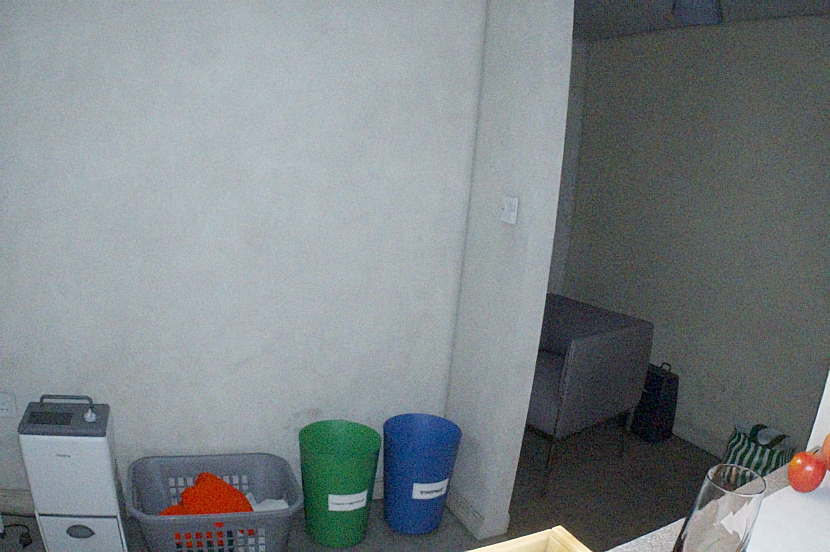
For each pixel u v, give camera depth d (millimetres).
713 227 2779
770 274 2431
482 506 1939
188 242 1685
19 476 1529
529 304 1794
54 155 1436
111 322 1617
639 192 3302
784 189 2340
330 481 1724
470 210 2069
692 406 2869
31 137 1388
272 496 1877
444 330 2149
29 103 1361
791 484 659
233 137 1680
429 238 2045
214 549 1524
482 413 1966
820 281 2151
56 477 1356
